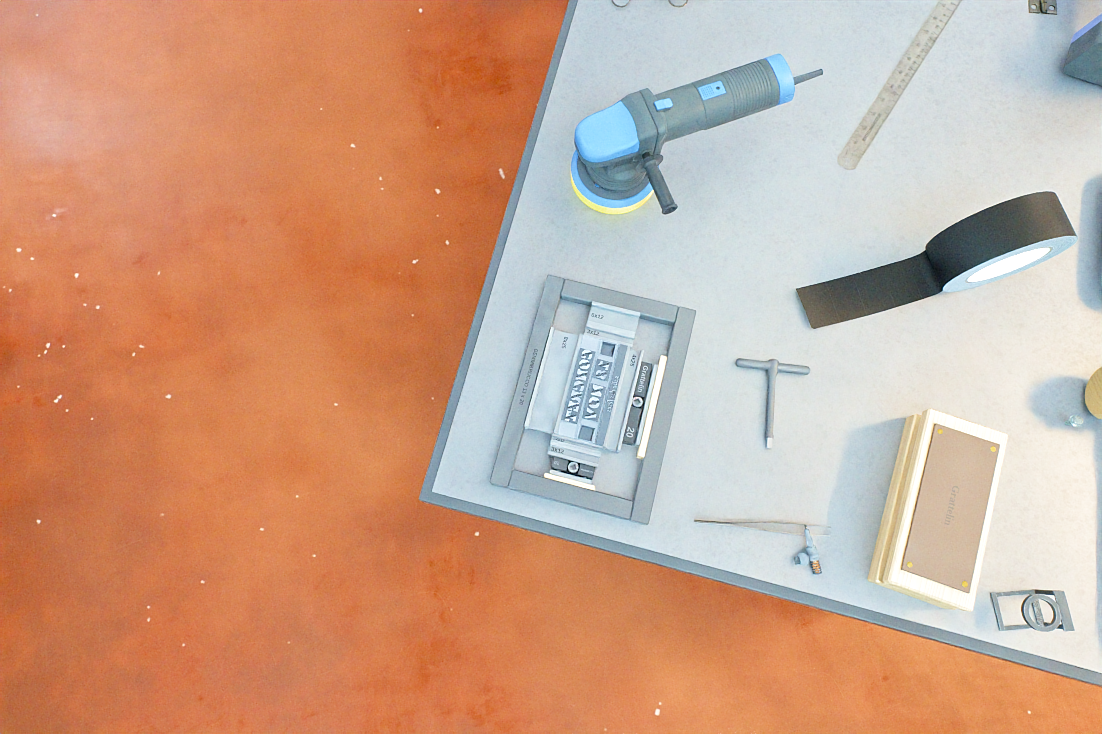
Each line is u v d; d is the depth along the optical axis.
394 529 1.669
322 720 1.572
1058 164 0.886
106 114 1.942
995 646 0.754
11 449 1.723
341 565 1.651
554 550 1.654
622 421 0.800
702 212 0.875
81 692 1.591
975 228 0.752
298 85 1.960
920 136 0.897
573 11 0.949
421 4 2.020
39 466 1.713
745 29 0.938
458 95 1.948
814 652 1.596
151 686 1.592
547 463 0.802
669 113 0.782
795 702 1.572
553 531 0.786
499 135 1.918
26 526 1.679
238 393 1.752
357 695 1.583
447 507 0.795
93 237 1.855
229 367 1.768
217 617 1.626
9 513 1.687
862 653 1.595
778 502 0.790
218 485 1.698
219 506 1.686
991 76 0.917
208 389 1.755
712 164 0.891
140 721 1.576
